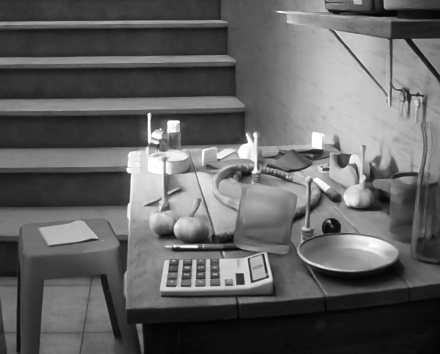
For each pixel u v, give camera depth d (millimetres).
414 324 872
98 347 1985
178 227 1007
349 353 859
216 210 1182
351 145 1594
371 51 1451
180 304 796
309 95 2002
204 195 1277
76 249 1711
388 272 887
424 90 1171
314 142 1702
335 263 923
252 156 1518
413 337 873
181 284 824
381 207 1169
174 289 818
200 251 980
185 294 817
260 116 2843
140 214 1155
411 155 1227
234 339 833
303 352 849
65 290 2413
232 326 831
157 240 1025
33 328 1635
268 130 2663
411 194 1071
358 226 1086
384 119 1372
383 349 867
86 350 1961
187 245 979
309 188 1005
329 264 919
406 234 1000
